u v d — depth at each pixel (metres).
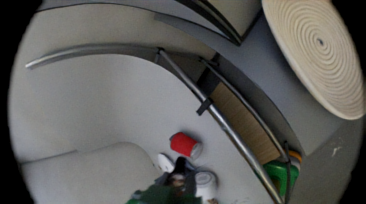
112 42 0.338
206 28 0.192
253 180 0.240
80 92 0.314
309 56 0.064
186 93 0.395
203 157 0.394
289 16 0.058
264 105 0.713
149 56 0.544
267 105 0.693
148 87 0.488
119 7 0.223
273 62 0.123
